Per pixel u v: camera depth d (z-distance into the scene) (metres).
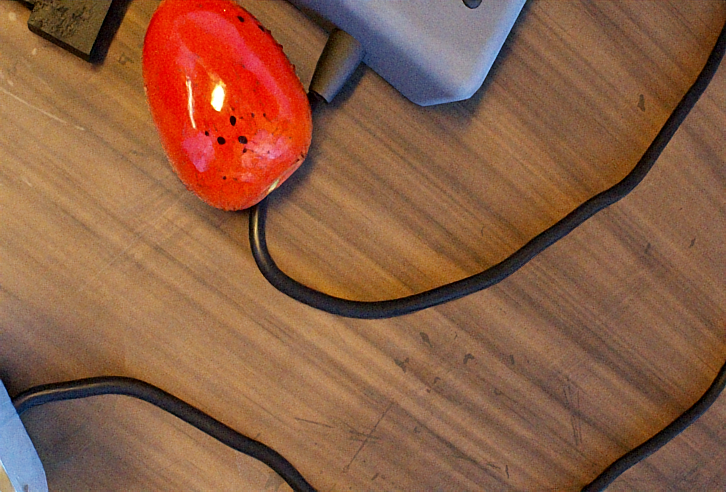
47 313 0.395
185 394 0.413
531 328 0.460
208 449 0.417
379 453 0.440
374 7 0.375
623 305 0.474
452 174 0.445
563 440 0.467
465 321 0.449
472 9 0.386
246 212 0.418
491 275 0.446
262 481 0.424
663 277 0.481
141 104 0.403
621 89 0.469
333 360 0.432
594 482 0.469
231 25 0.368
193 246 0.412
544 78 0.457
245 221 0.418
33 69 0.389
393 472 0.442
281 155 0.373
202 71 0.360
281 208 0.422
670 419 0.486
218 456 0.418
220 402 0.418
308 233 0.426
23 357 0.392
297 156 0.381
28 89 0.389
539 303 0.460
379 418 0.439
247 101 0.361
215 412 0.417
